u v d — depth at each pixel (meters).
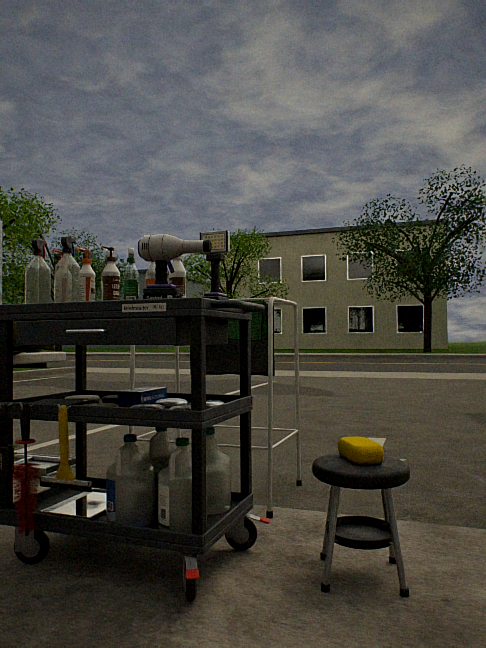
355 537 1.748
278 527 2.221
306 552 1.960
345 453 1.769
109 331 1.703
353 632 1.424
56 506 1.963
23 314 1.832
